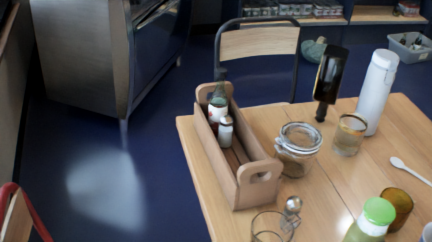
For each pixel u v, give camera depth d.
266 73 2.794
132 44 1.811
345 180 0.930
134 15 1.783
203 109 1.022
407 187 0.919
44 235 0.885
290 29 1.535
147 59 2.036
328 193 0.892
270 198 0.845
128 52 1.798
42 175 1.850
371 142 1.055
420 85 2.860
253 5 2.908
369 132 1.061
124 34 1.747
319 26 3.105
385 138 1.074
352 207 0.860
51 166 1.905
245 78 2.717
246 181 0.782
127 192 1.818
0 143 1.568
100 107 2.061
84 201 1.748
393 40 3.149
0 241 0.662
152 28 1.984
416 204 0.874
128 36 1.754
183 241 1.624
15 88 1.990
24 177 1.825
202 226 1.696
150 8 1.917
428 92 2.785
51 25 1.848
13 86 1.946
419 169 0.976
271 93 2.589
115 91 1.961
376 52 0.955
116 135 2.140
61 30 1.847
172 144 2.117
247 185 0.791
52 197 1.745
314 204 0.863
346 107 1.185
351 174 0.948
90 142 2.077
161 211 1.745
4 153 1.612
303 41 3.148
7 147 1.679
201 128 0.982
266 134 1.052
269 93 2.587
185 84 2.602
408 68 3.073
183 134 1.028
